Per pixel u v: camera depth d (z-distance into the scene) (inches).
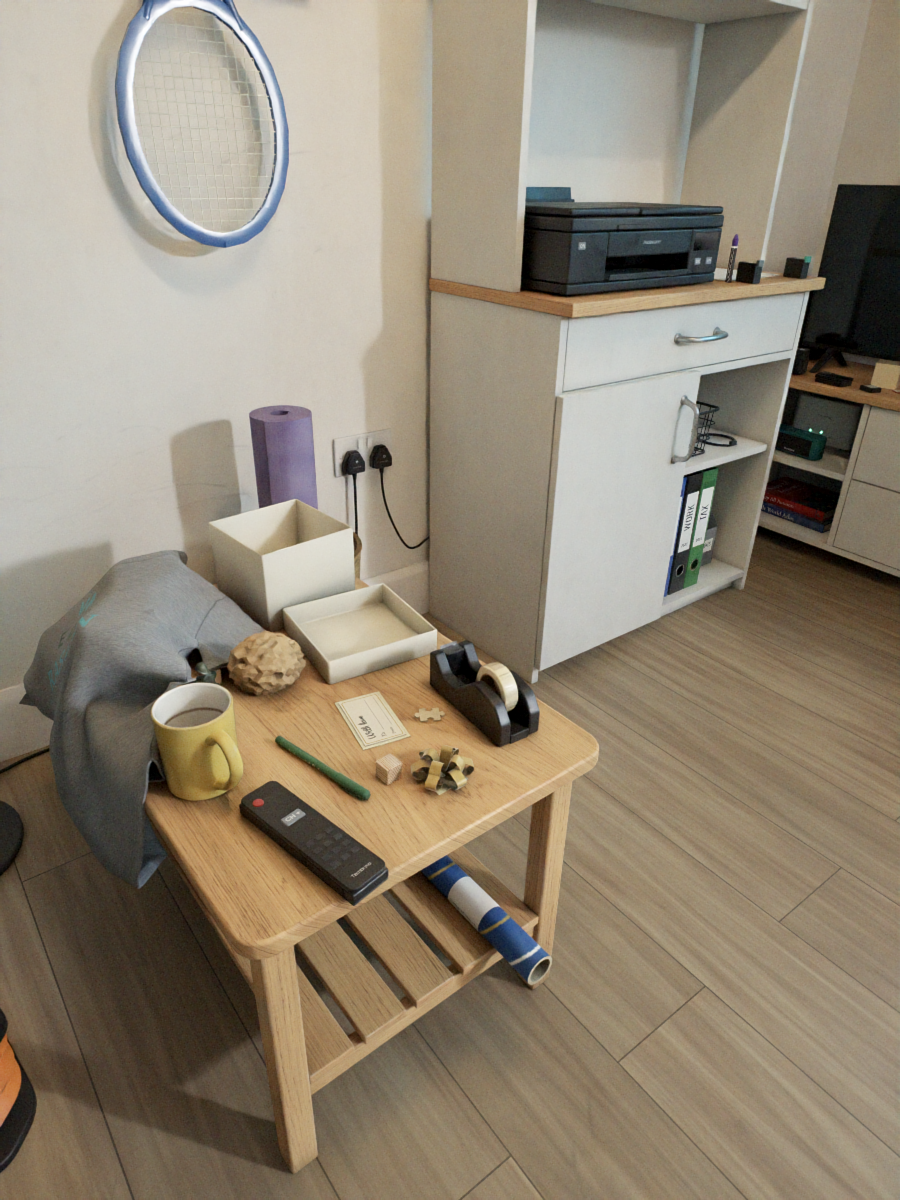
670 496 68.69
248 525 46.49
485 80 53.38
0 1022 35.10
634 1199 34.03
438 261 62.60
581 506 61.85
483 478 65.76
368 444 67.20
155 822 31.08
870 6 85.15
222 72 50.04
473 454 65.94
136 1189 34.03
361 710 37.02
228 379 58.12
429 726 36.20
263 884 28.01
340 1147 35.64
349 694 38.31
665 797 56.19
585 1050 39.80
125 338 52.72
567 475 59.41
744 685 68.83
